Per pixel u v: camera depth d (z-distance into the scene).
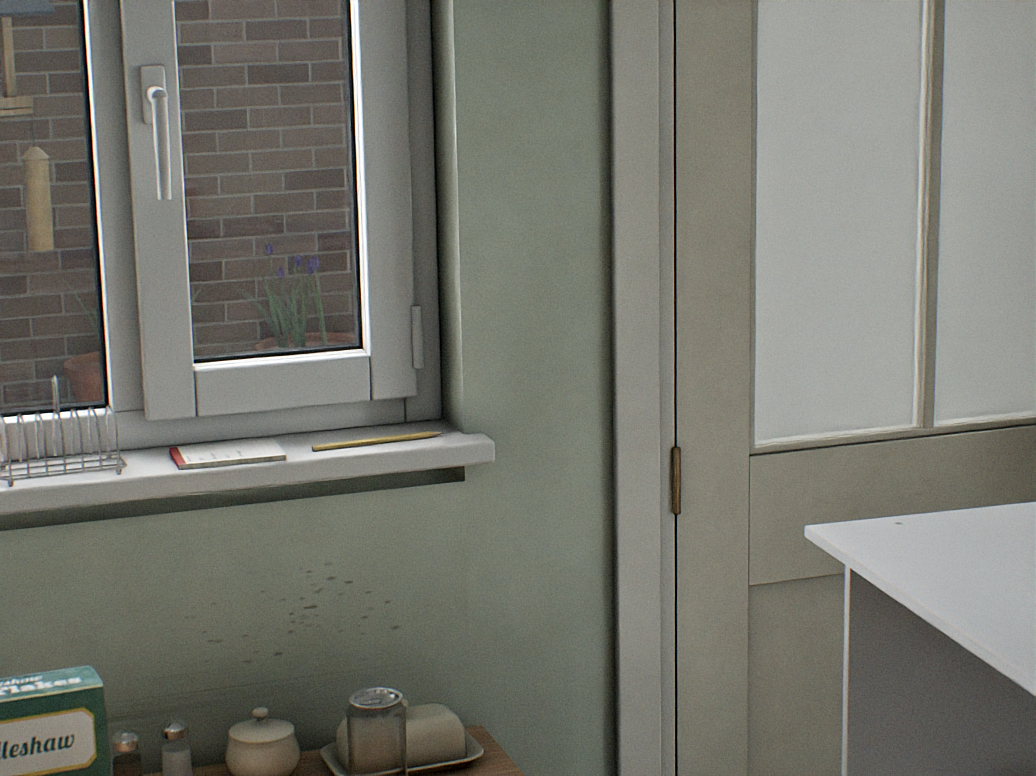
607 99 2.598
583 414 2.675
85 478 2.455
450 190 2.588
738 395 2.745
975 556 2.159
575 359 2.656
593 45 2.577
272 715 2.622
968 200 2.817
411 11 2.581
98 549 2.506
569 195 2.608
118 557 2.516
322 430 2.657
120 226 2.520
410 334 2.644
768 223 2.728
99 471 2.458
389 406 2.678
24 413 2.558
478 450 2.590
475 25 2.523
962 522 2.278
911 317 2.826
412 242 2.621
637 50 2.580
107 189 2.506
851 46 2.714
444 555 2.653
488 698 2.715
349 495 2.595
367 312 2.626
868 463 2.831
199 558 2.549
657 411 2.691
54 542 2.487
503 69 2.546
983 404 2.891
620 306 2.644
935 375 2.857
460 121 2.542
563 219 2.612
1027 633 1.929
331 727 2.652
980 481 2.895
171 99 2.486
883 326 2.815
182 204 2.517
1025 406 2.914
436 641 2.674
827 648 2.885
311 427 2.650
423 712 2.544
